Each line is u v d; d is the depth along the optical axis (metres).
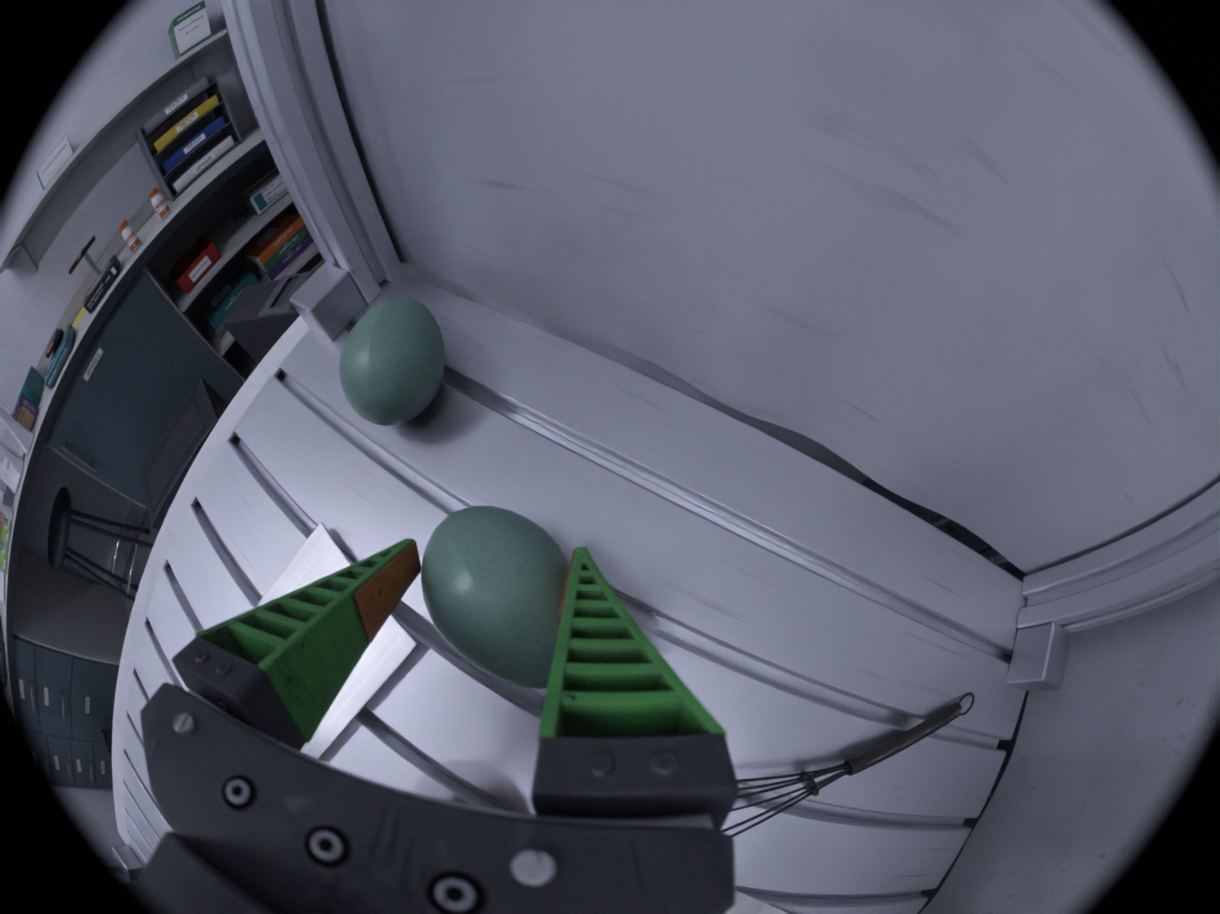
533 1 0.077
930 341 0.127
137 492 0.632
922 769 0.133
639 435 0.215
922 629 0.171
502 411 0.232
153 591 0.145
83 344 0.312
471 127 0.137
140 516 0.903
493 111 0.126
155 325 0.569
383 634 0.157
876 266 0.115
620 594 0.181
